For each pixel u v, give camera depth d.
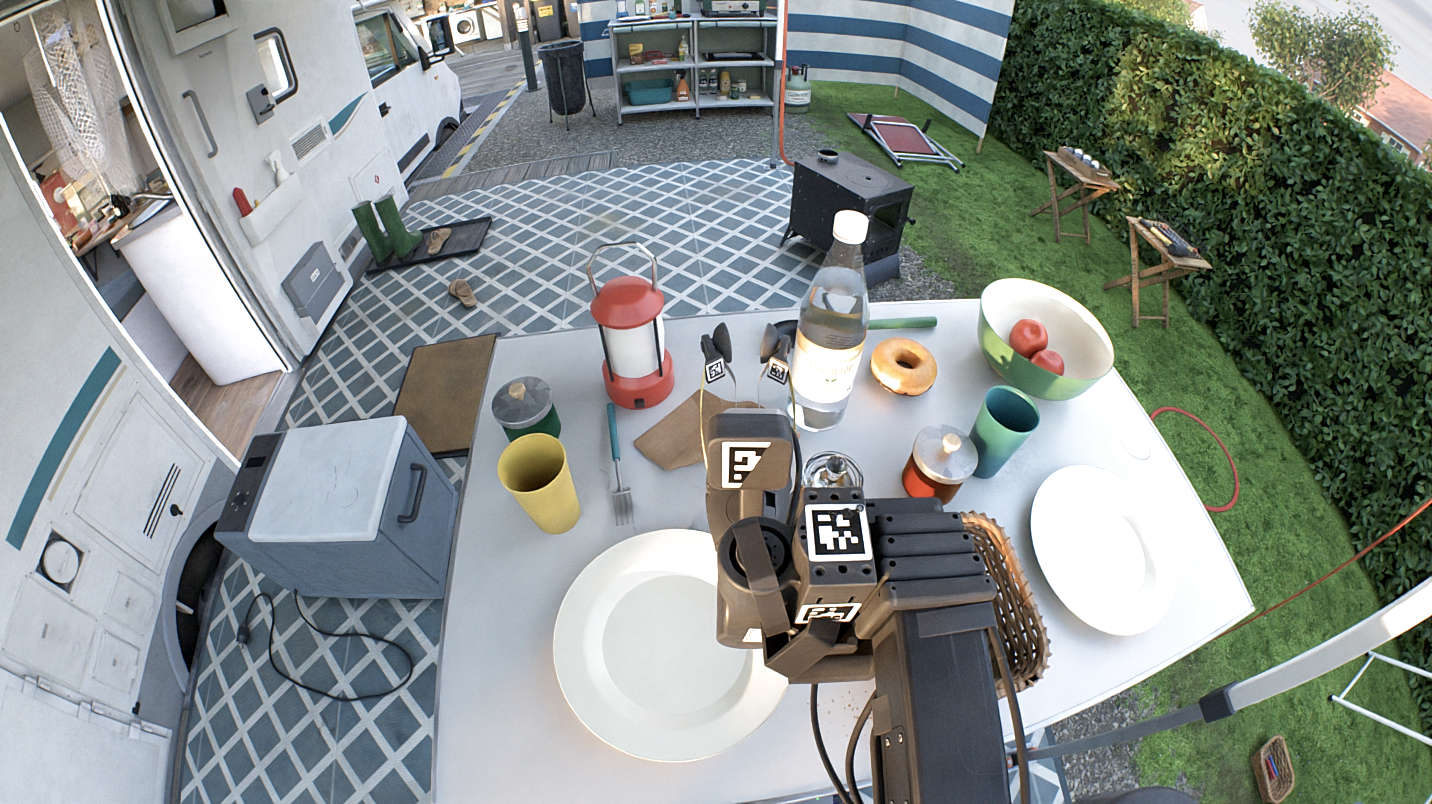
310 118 1.766
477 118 4.030
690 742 0.415
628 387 0.665
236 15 1.034
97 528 0.720
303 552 0.939
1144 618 0.455
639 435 0.673
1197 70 1.589
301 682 1.000
